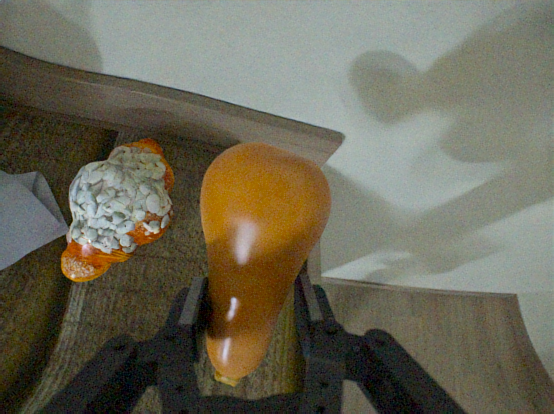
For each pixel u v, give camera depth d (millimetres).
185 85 345
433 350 1396
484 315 1582
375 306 1393
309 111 374
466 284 1351
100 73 326
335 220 702
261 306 134
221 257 132
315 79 329
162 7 255
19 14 271
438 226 706
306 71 319
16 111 342
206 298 150
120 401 100
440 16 249
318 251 402
